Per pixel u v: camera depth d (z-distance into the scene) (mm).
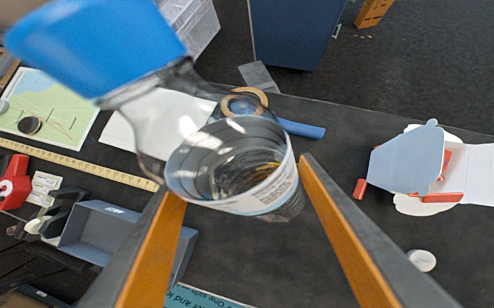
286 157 51
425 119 1205
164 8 1238
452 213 308
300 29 901
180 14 1097
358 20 1334
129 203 376
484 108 1173
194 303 568
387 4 1171
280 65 1271
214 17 1395
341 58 1352
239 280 326
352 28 1390
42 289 1278
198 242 347
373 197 328
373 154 330
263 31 975
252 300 318
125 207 375
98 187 391
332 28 848
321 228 328
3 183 375
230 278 329
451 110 1196
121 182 386
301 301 309
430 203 239
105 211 331
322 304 304
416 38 1318
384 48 1330
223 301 608
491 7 1299
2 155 434
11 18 1046
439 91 1228
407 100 1242
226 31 1511
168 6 1289
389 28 1357
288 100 379
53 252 569
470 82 1215
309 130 320
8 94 476
